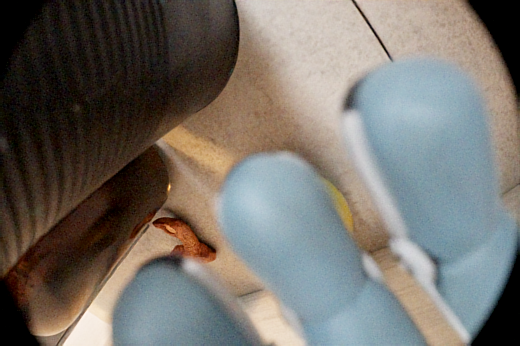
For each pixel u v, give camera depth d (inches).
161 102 2.79
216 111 5.92
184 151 6.76
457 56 4.16
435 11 3.86
